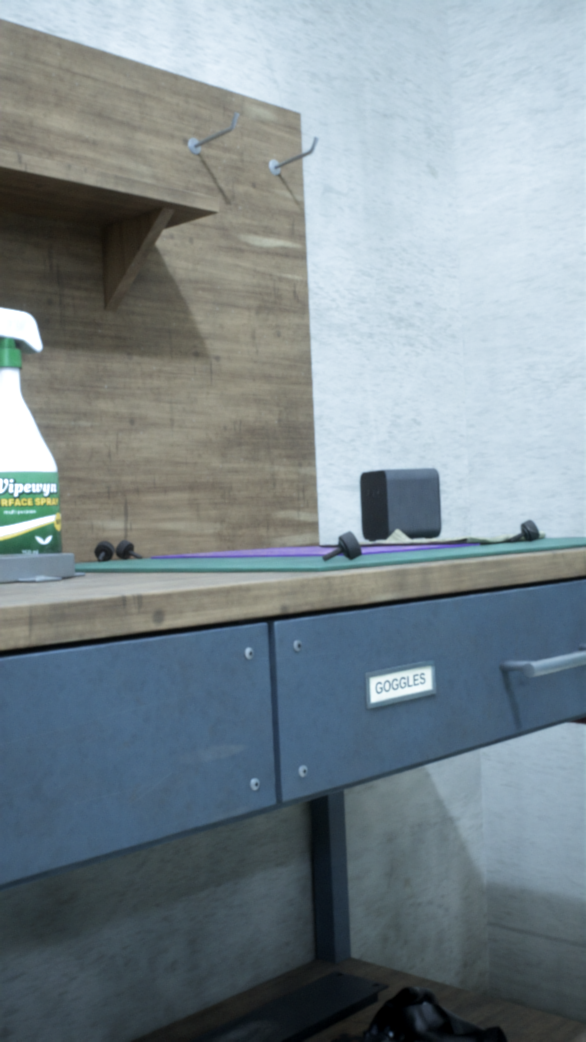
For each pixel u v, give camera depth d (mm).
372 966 1719
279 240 1734
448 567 975
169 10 1616
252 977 1676
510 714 1037
